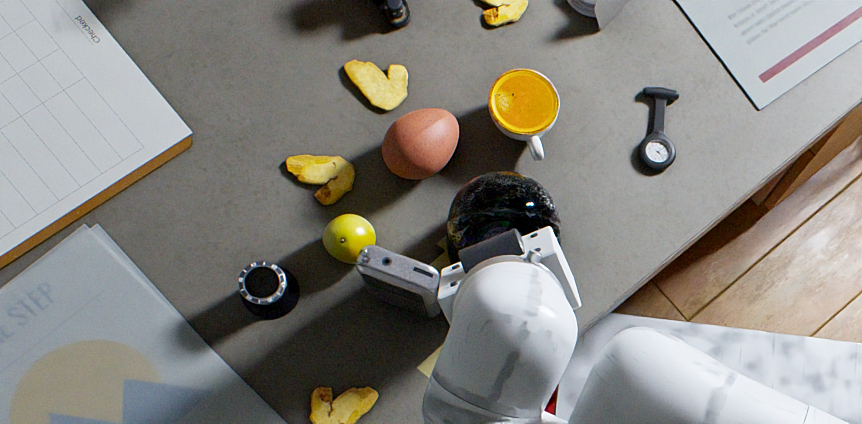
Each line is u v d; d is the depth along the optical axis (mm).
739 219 2116
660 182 1157
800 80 1202
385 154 1060
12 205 1021
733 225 2112
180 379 1032
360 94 1104
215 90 1076
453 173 1113
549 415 780
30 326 1012
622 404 710
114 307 1029
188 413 1030
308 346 1063
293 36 1098
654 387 709
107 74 1053
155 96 1060
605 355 725
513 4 1143
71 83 1046
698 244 2093
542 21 1153
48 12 1050
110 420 1015
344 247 1040
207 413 1033
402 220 1097
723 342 1291
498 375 709
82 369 1016
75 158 1038
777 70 1198
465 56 1131
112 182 1042
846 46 1218
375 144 1101
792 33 1207
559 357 720
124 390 1021
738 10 1197
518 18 1143
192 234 1054
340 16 1110
